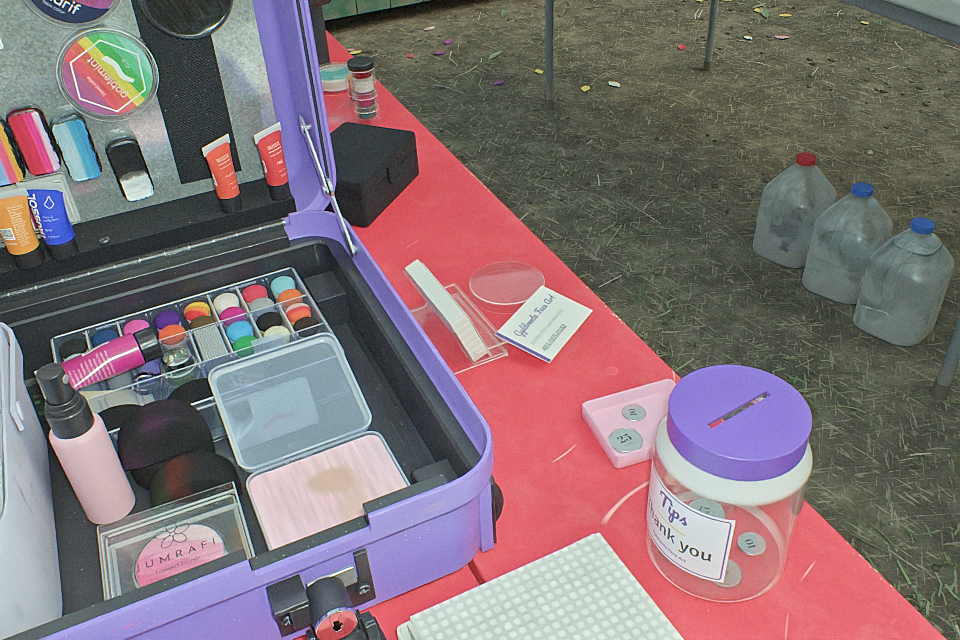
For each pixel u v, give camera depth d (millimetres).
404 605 531
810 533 560
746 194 2369
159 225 685
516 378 692
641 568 544
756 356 1832
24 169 645
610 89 2974
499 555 557
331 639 457
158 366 638
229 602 456
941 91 2839
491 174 2527
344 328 713
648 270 2098
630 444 624
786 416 475
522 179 2495
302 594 456
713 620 513
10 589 443
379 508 464
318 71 660
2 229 622
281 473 558
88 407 521
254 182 735
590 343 723
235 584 439
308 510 534
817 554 547
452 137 2734
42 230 635
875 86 2894
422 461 591
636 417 647
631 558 551
